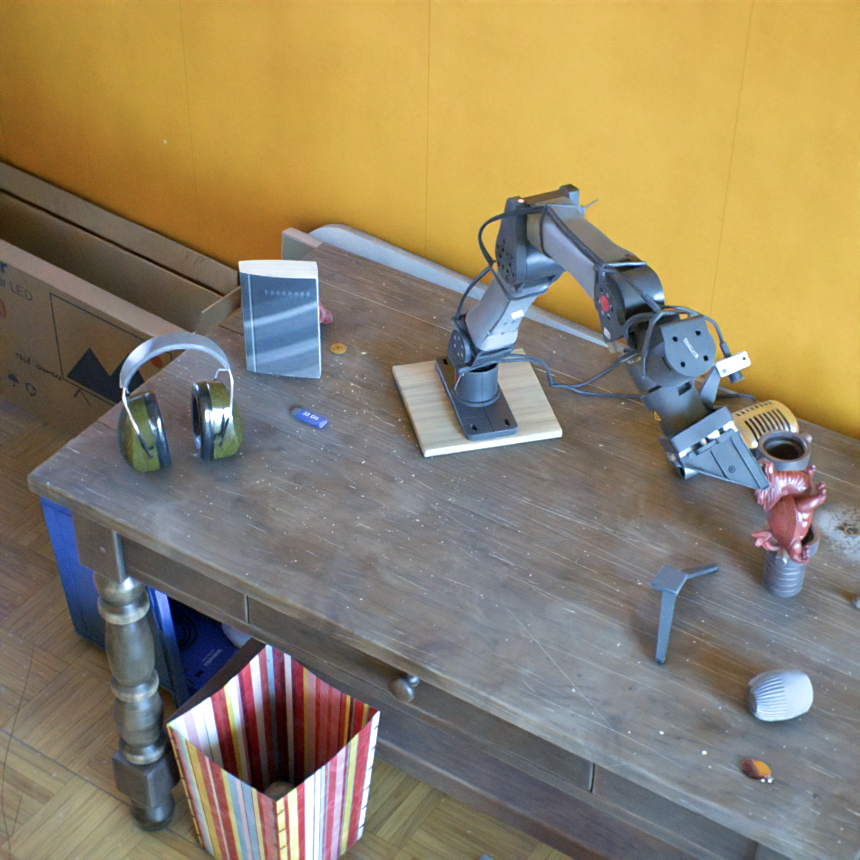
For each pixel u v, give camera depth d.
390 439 2.413
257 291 2.430
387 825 2.840
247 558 2.222
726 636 2.127
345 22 2.723
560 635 2.124
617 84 2.459
